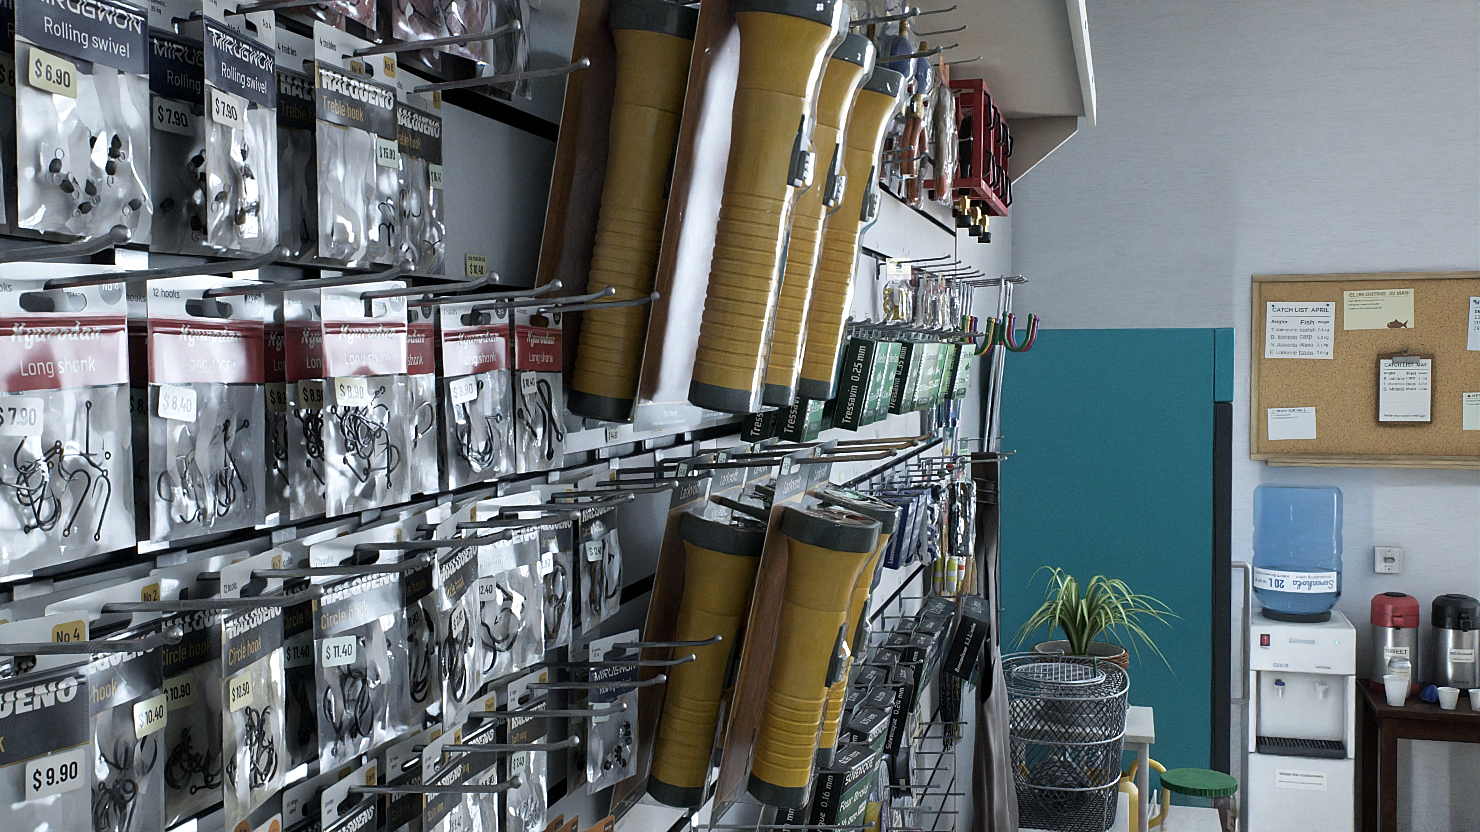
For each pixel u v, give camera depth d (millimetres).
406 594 720
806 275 1019
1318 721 4727
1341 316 4894
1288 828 4664
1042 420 3967
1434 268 4830
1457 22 4781
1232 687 5046
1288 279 4922
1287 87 4914
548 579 896
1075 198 5099
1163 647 3917
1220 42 4960
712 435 1409
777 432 1406
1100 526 3943
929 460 2580
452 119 833
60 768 452
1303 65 4899
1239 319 4985
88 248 394
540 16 956
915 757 2281
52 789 449
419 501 797
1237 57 4949
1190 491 3881
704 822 1344
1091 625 3303
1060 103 3016
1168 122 5012
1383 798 4549
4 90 485
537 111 952
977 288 3981
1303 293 4920
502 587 815
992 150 2828
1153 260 5045
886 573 2364
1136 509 3918
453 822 748
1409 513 4882
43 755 449
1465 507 4840
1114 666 3256
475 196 862
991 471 2673
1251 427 4972
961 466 2395
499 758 862
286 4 571
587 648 993
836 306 1143
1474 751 4869
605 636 1084
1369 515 4913
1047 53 2507
